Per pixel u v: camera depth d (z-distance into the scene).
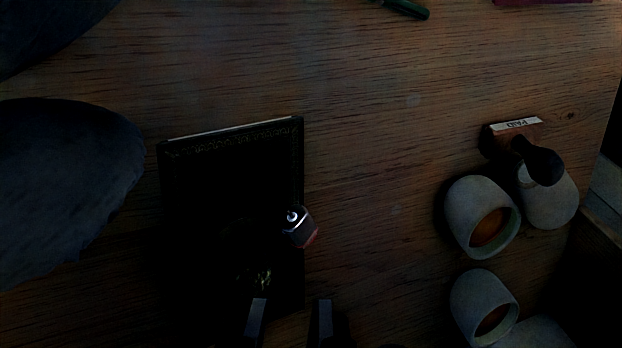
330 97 0.390
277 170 0.344
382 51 0.400
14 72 0.185
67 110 0.171
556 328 0.665
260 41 0.345
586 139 0.593
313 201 0.417
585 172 0.617
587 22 0.518
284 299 0.388
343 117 0.402
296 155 0.351
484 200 0.459
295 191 0.362
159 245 0.359
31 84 0.284
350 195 0.435
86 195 0.149
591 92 0.565
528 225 0.593
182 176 0.311
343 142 0.411
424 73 0.430
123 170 0.161
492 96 0.483
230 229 0.338
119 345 0.371
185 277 0.339
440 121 0.459
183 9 0.312
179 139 0.308
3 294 0.316
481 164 0.510
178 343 0.397
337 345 0.182
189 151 0.310
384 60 0.404
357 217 0.448
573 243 0.642
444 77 0.443
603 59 0.555
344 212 0.438
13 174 0.136
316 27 0.363
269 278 0.326
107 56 0.299
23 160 0.140
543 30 0.488
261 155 0.334
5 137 0.143
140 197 0.340
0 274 0.129
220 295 0.356
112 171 0.158
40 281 0.325
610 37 0.547
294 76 0.367
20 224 0.134
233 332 0.192
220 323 0.365
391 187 0.457
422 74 0.429
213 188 0.324
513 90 0.496
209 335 0.363
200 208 0.324
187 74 0.327
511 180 0.518
